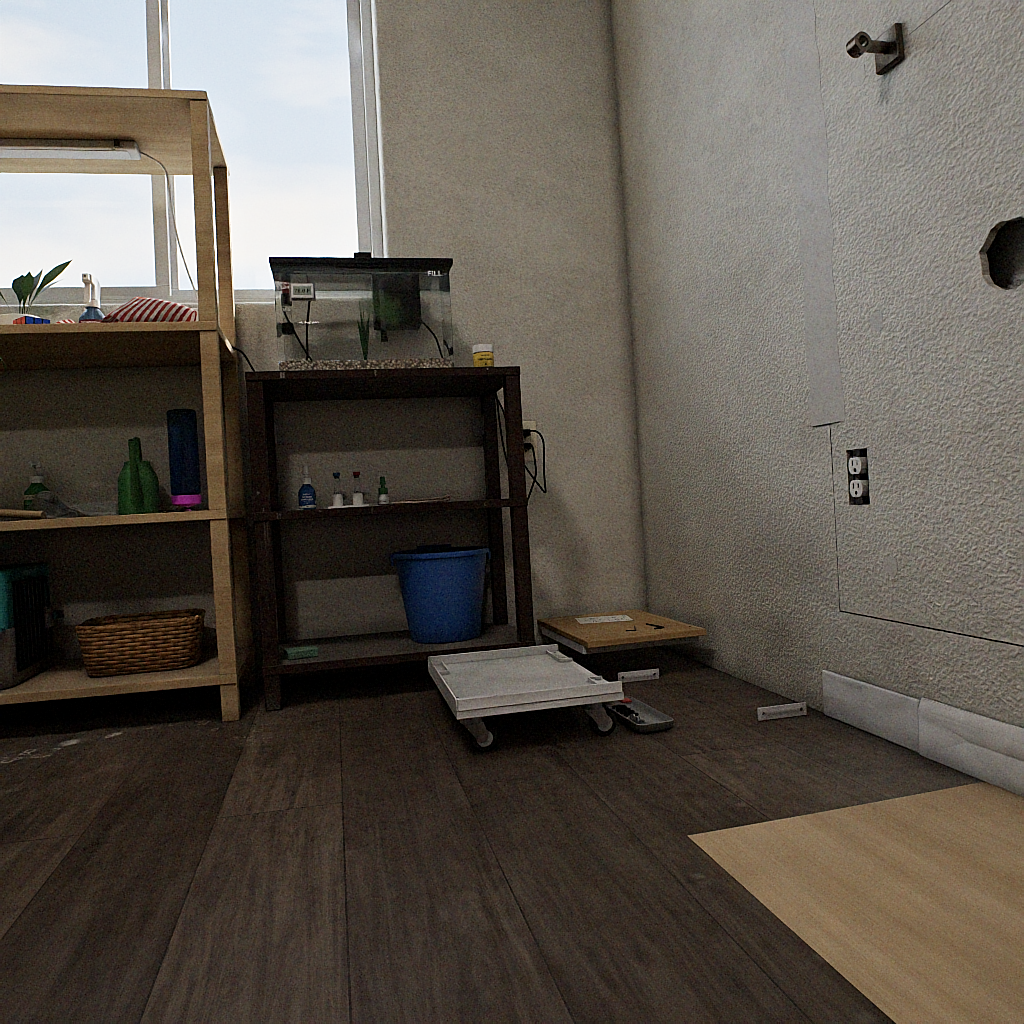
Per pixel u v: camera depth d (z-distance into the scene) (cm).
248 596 195.8
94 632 163.9
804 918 75.3
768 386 157.0
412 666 210.0
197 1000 67.4
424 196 212.7
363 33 218.1
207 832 104.9
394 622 209.9
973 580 108.1
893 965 66.6
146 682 158.9
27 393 190.0
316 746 142.1
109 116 166.1
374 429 209.2
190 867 94.3
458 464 214.2
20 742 153.3
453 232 214.4
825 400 138.6
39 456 190.6
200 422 199.2
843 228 131.0
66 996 68.5
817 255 138.1
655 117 200.7
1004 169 98.6
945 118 107.5
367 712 164.4
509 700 131.8
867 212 124.9
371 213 218.3
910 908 75.6
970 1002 60.8
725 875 85.3
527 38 219.6
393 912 81.5
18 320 170.0
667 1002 64.0
